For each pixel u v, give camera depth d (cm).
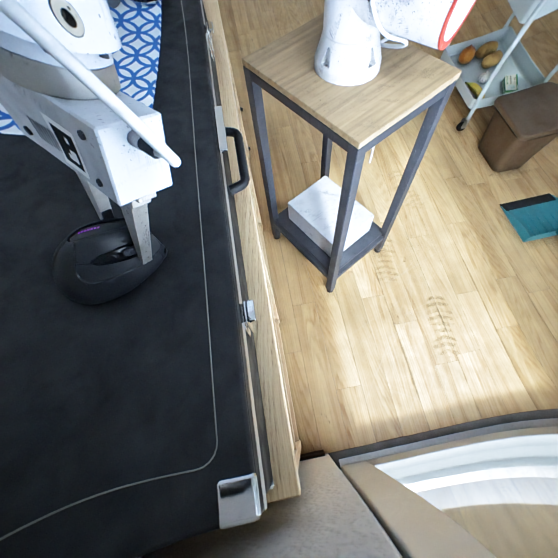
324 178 123.8
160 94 48.9
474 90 158.5
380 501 55.1
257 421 33.9
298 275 133.9
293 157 163.1
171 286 34.6
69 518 26.3
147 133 17.1
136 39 54.6
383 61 69.9
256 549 33.2
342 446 105.9
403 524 43.7
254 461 27.9
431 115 75.7
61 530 26.1
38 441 28.6
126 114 16.1
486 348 117.5
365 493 62.4
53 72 19.7
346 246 118.9
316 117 64.7
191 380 30.2
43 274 35.9
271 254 139.0
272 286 132.3
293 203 119.2
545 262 131.6
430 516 44.8
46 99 20.6
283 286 132.0
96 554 25.3
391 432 107.0
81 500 26.6
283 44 74.3
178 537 25.2
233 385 29.8
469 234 138.9
